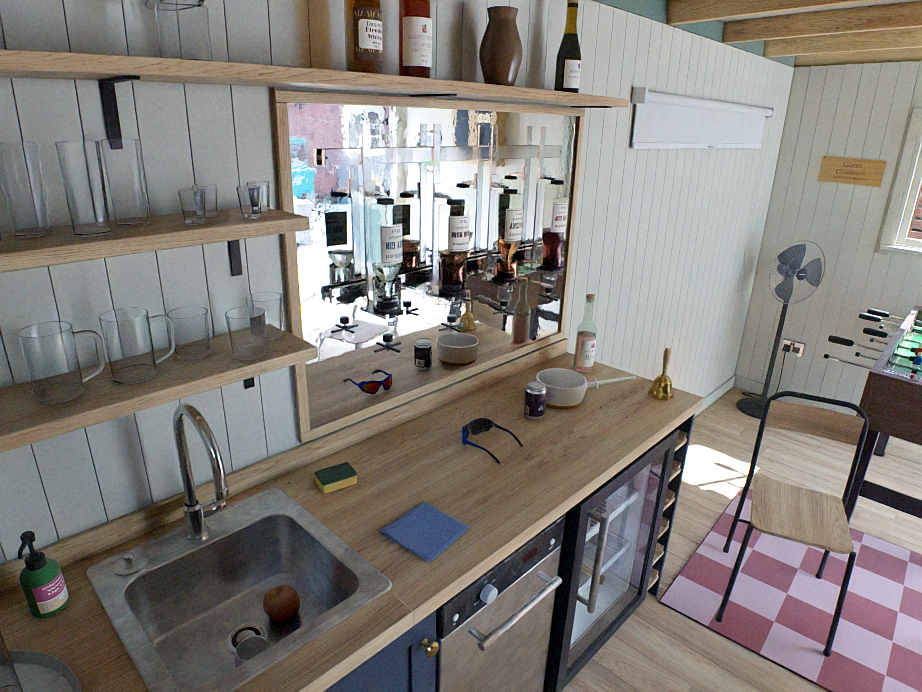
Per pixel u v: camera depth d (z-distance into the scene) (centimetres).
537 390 179.8
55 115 97.3
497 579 134.9
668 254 289.7
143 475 126.5
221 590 131.2
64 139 99.3
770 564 252.3
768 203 383.5
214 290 127.2
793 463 332.2
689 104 252.8
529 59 179.2
